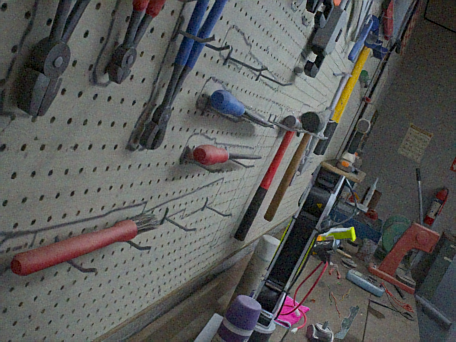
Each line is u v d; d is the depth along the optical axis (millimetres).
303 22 998
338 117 1980
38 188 449
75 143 473
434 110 5578
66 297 601
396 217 3030
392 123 5729
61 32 355
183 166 765
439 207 5448
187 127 709
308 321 1586
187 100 666
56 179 471
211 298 1354
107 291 714
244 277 1351
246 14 711
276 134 1239
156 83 566
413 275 5720
